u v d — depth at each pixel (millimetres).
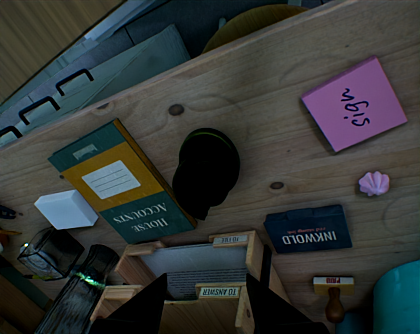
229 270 543
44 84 1335
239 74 332
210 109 368
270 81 327
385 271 457
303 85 320
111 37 1111
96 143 437
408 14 253
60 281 825
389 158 342
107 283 741
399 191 364
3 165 562
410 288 402
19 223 685
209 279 581
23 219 668
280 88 329
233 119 368
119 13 900
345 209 406
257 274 447
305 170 385
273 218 437
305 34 288
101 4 293
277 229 437
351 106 309
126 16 916
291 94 329
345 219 392
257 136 374
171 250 556
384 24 262
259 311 175
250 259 437
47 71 808
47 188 568
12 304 971
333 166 370
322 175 383
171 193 470
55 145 487
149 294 182
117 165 453
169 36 965
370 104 301
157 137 418
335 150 345
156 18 1023
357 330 507
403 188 360
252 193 434
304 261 495
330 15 270
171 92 369
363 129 320
